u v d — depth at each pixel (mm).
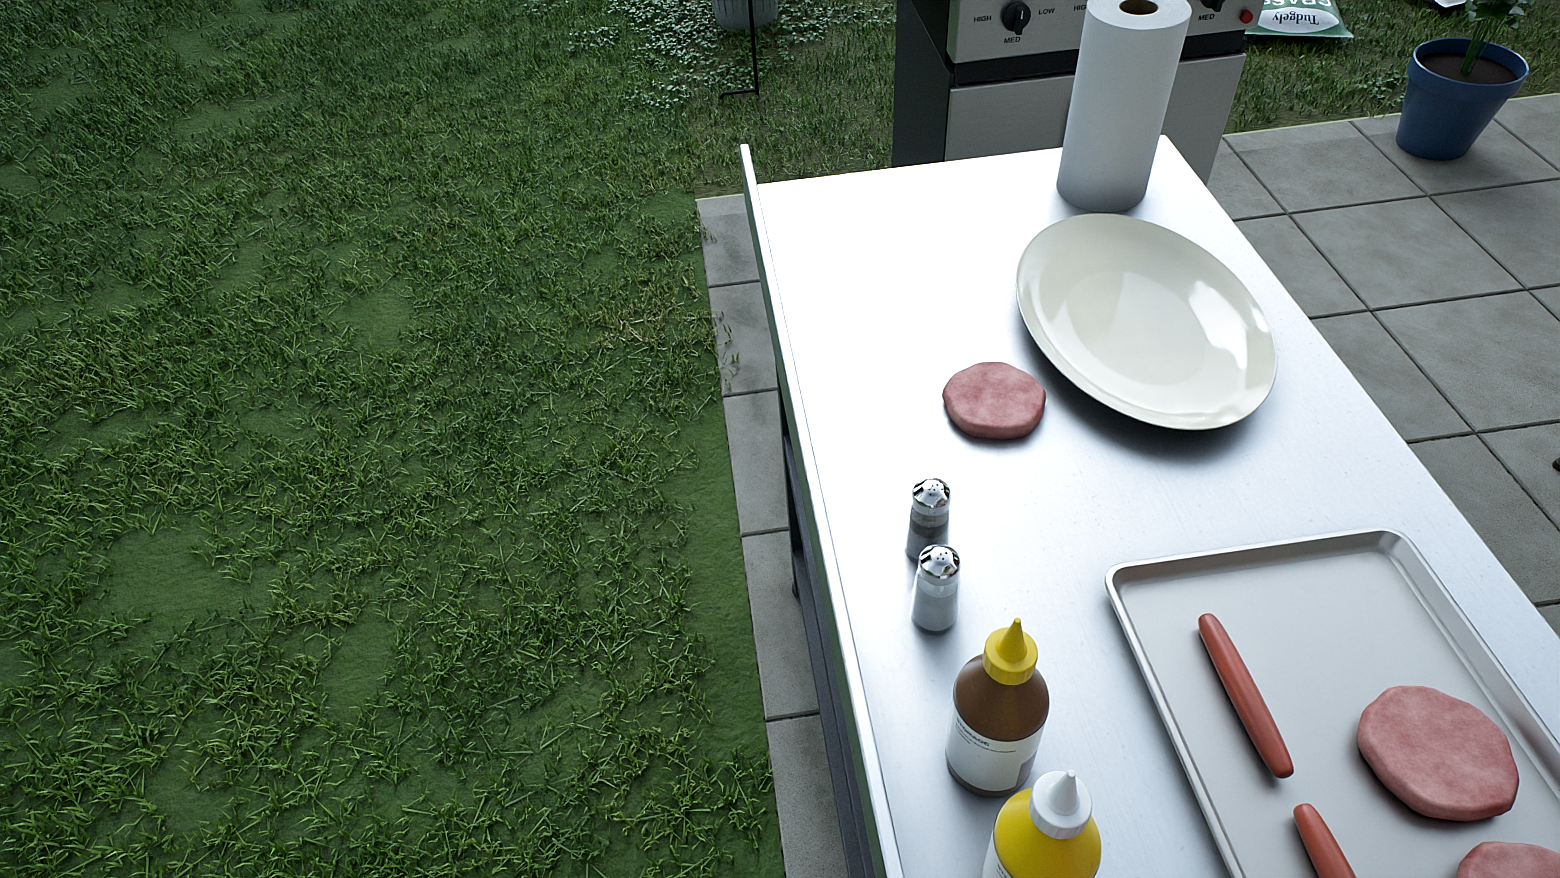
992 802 730
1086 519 903
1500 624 810
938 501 821
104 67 3641
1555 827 698
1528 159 2822
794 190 1294
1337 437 956
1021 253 1178
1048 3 1880
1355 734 751
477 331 2532
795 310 1127
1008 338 1077
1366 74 3164
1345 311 2423
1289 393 999
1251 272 1133
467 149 3126
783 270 1179
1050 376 1033
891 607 849
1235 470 934
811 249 1205
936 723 775
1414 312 2408
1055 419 991
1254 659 797
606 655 1847
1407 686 754
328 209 2939
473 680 1841
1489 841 694
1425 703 745
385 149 3174
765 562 1994
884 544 895
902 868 645
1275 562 859
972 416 975
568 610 1910
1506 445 2108
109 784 1737
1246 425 973
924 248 1195
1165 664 798
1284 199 2753
